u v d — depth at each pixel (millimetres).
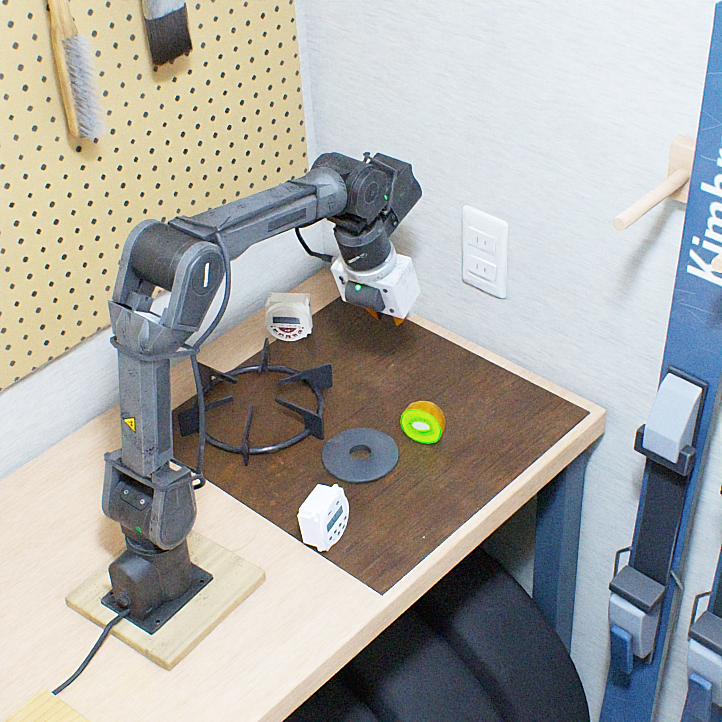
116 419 1784
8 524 1646
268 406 1783
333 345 1875
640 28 1431
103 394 1796
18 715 1385
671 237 1547
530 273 1739
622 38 1453
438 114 1707
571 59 1516
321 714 1780
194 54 1645
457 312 1881
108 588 1539
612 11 1445
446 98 1682
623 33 1449
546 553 1911
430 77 1683
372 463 1679
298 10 1772
